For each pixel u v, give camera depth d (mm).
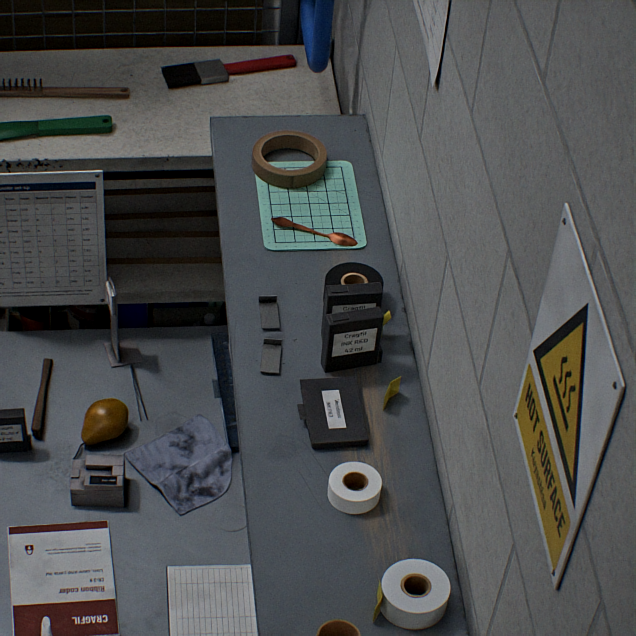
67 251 2535
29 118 2468
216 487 2430
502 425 1518
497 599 1553
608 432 1167
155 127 2469
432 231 1834
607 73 1146
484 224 1568
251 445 1853
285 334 1981
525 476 1433
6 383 2553
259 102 2527
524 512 1439
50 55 2587
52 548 2324
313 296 2030
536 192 1364
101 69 2566
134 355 2609
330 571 1734
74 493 2366
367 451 1857
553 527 1324
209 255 2703
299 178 2155
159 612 2265
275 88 2555
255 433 1866
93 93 2505
